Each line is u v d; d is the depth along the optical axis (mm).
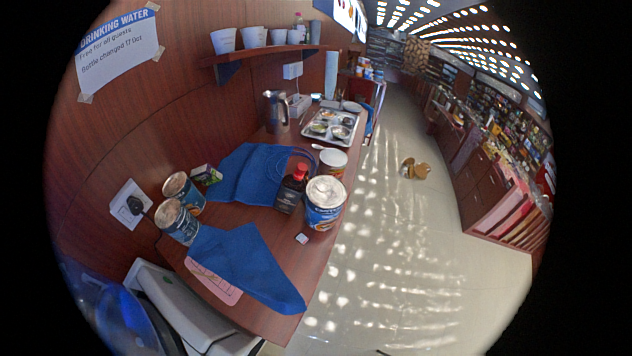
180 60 250
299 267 318
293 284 291
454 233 1121
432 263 969
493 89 2083
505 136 1788
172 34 184
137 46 123
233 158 554
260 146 583
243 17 333
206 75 349
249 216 406
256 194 454
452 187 1570
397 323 682
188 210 333
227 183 482
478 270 724
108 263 147
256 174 492
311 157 566
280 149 592
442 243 1080
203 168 403
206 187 471
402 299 817
